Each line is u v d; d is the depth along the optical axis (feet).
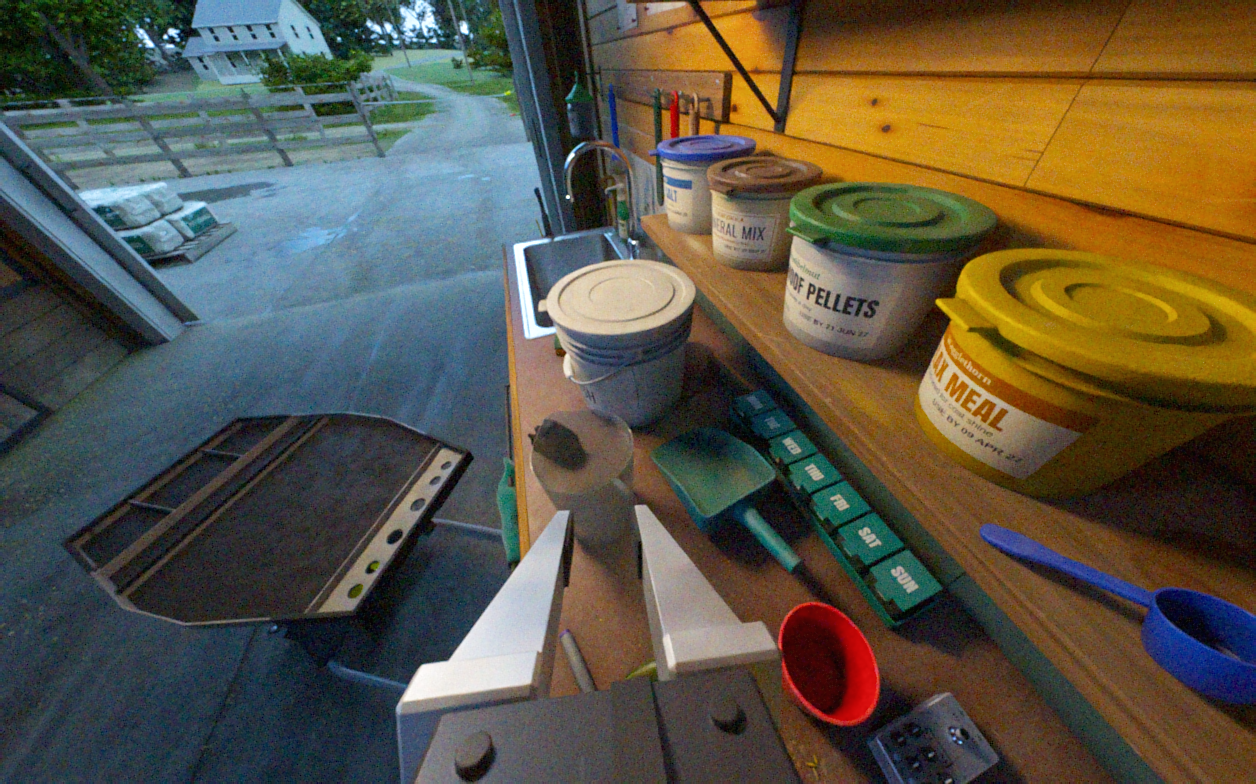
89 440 6.783
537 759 0.210
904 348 1.327
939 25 1.250
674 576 0.414
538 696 0.276
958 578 1.662
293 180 23.558
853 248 1.043
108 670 4.076
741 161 1.870
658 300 2.198
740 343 3.127
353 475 3.076
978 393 0.838
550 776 0.202
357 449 3.288
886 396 1.150
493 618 0.351
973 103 1.214
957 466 0.949
